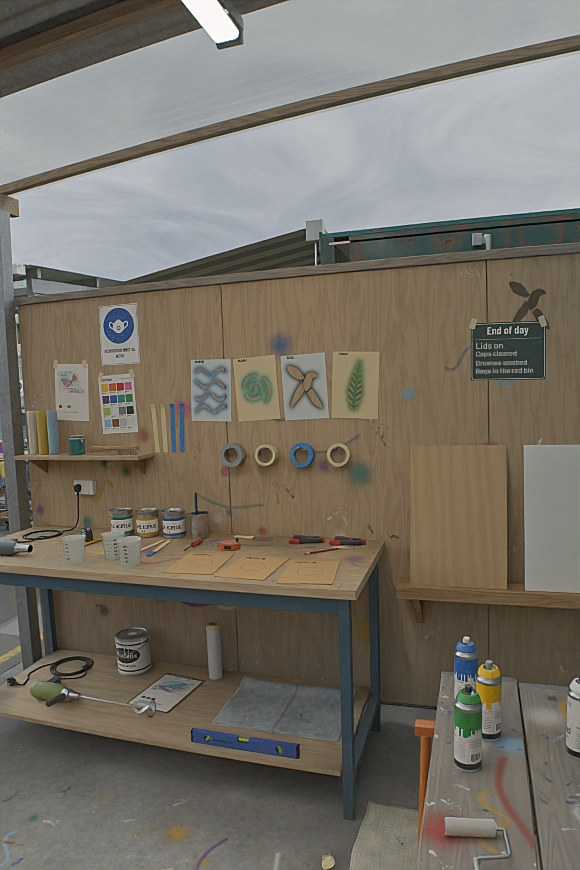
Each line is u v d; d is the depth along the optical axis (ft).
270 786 7.707
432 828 3.942
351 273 8.576
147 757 8.417
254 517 9.391
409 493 8.628
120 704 8.687
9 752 8.564
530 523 7.959
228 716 8.237
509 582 8.267
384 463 8.696
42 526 10.489
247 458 9.331
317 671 9.321
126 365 9.821
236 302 9.142
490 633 8.465
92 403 10.088
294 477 9.130
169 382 9.613
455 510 8.269
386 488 8.722
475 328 8.136
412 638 8.815
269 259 13.102
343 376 8.750
